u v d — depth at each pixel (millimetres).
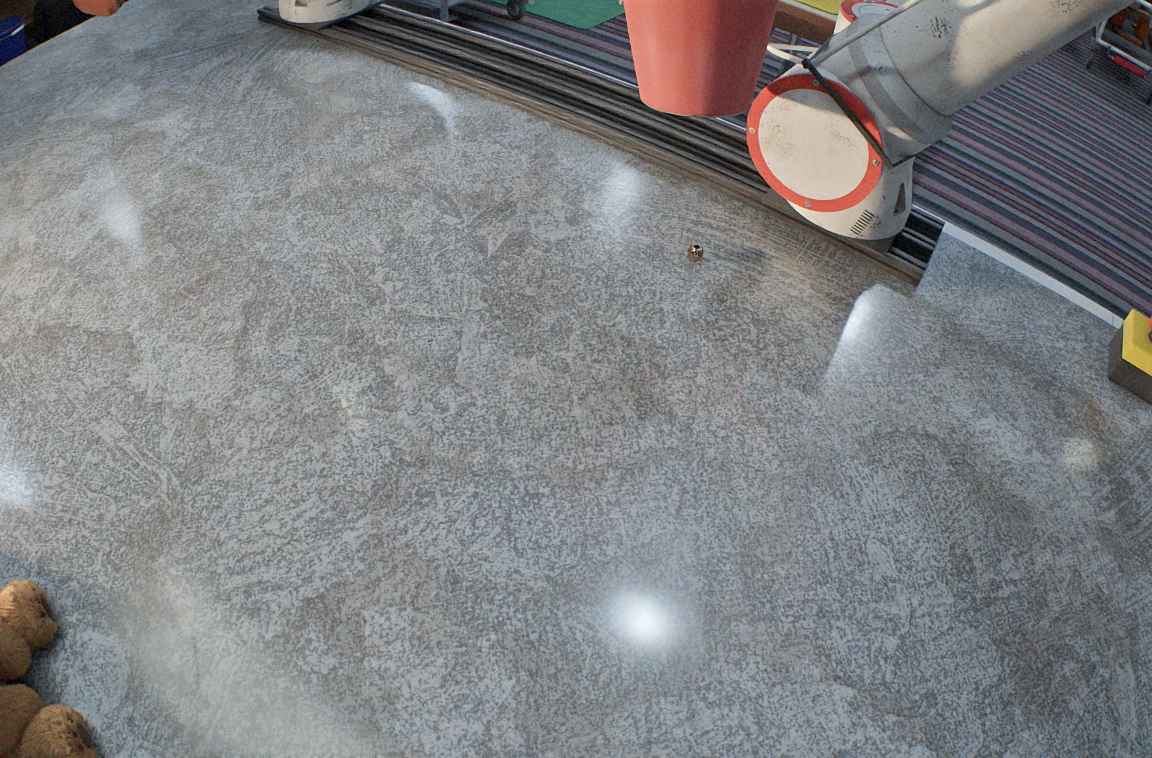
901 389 618
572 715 422
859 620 470
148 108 898
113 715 385
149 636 428
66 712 353
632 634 462
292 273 676
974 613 471
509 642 454
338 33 1009
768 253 733
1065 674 432
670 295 681
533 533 510
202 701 404
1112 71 3660
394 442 555
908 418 596
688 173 808
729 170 832
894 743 408
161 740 381
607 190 788
